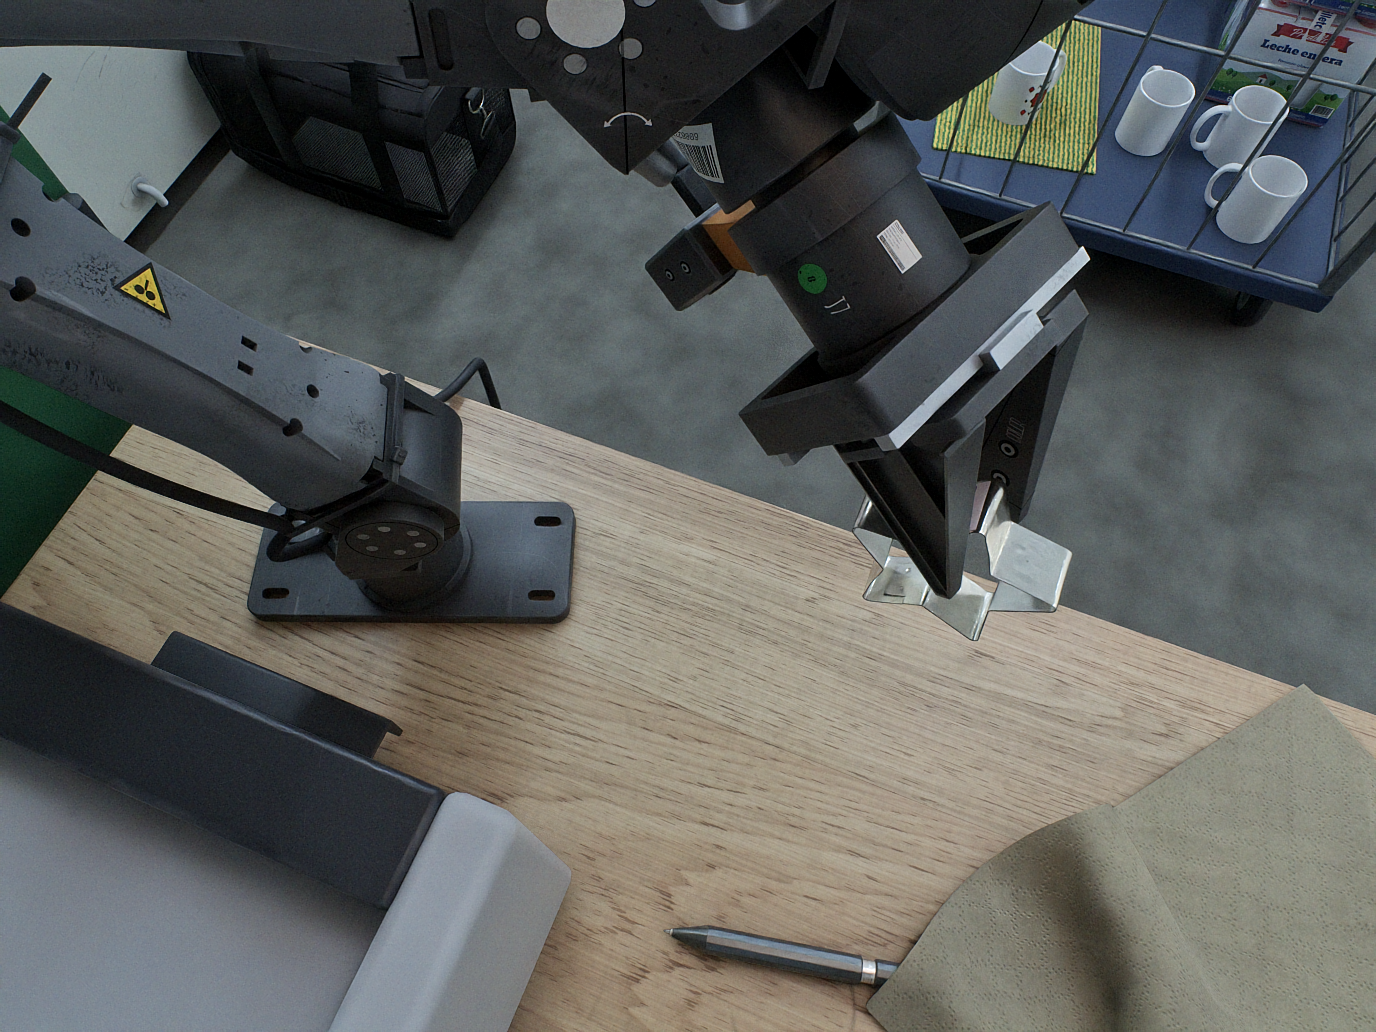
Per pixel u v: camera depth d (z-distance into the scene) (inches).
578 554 22.77
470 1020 14.34
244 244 65.01
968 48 9.53
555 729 20.94
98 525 23.10
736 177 10.99
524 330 61.88
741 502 23.38
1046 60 58.94
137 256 13.72
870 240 10.89
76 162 57.37
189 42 9.32
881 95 10.06
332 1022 11.95
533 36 8.72
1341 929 18.96
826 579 22.49
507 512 22.80
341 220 65.95
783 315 62.41
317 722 18.79
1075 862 18.57
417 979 12.05
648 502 23.38
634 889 19.51
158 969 13.34
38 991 13.22
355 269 64.07
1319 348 61.29
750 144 10.68
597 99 9.39
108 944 13.48
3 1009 13.12
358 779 13.14
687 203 14.03
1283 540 55.36
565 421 58.86
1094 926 18.25
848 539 22.95
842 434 11.27
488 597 21.85
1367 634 52.86
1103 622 22.04
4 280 11.86
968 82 10.04
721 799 20.29
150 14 8.71
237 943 13.49
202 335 14.35
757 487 56.86
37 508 25.43
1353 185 56.64
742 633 21.91
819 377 13.23
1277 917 19.14
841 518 55.97
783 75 10.38
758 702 21.20
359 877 12.59
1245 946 18.93
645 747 20.77
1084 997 18.60
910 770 20.56
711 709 21.14
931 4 9.19
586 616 22.09
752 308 62.66
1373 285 63.52
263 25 8.87
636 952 18.99
